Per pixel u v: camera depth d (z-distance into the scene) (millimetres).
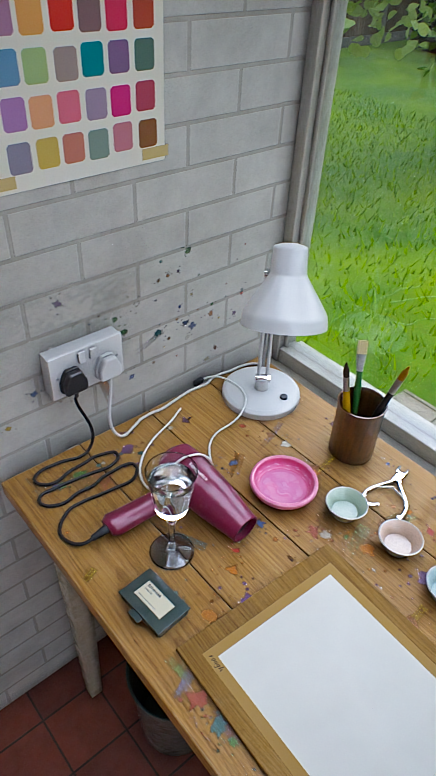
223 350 1380
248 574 964
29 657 1501
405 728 784
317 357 1453
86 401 1172
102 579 945
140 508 1006
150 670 837
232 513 985
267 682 822
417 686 827
